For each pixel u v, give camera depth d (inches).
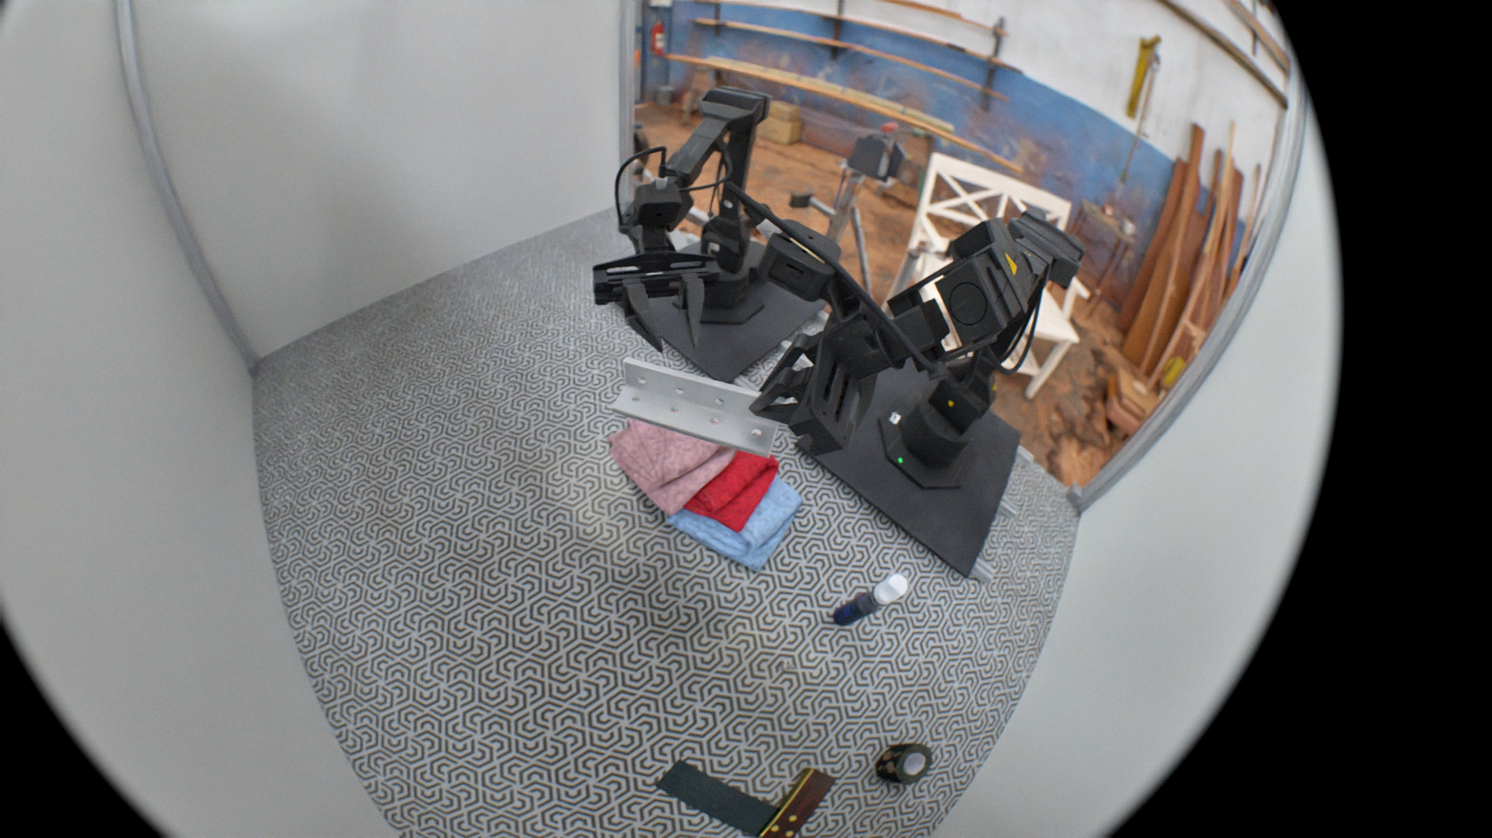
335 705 12.33
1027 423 60.22
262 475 22.56
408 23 27.13
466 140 36.64
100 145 9.63
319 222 30.76
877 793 9.31
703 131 25.12
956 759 9.33
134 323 12.63
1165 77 43.99
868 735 12.27
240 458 20.94
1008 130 104.74
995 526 20.37
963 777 8.16
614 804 10.70
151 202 16.76
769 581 20.07
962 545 19.06
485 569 20.38
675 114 205.91
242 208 25.04
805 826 8.72
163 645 5.15
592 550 21.72
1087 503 18.62
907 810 7.80
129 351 11.53
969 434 21.87
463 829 8.46
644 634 18.03
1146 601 6.47
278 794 4.23
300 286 31.95
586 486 24.91
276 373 30.30
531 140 41.18
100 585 3.70
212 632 8.54
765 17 160.67
